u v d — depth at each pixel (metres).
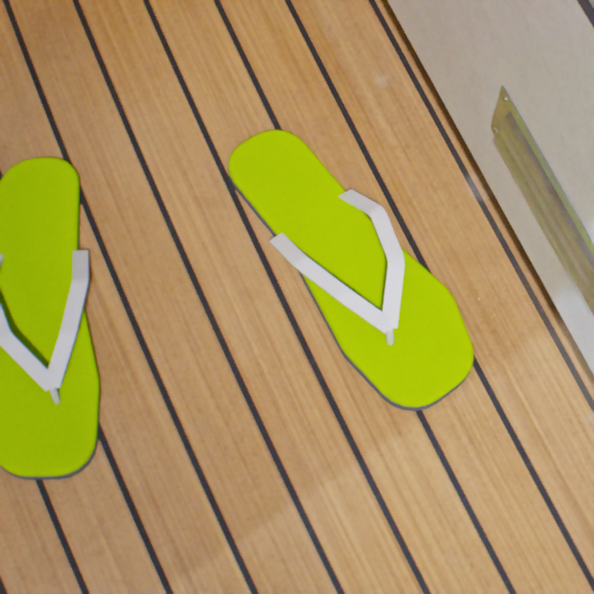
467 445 1.050
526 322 1.106
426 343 1.064
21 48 1.142
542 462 1.052
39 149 1.104
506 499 1.035
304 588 0.984
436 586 0.999
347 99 1.165
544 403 1.078
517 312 1.109
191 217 1.098
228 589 0.975
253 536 0.995
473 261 1.123
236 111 1.145
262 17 1.189
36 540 0.968
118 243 1.079
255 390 1.044
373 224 1.073
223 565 0.982
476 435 1.054
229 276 1.081
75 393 1.005
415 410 1.052
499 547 1.018
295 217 1.094
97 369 1.025
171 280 1.073
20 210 1.062
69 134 1.114
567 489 1.051
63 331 0.989
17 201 1.065
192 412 1.029
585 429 1.074
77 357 1.017
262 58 1.171
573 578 1.016
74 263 1.037
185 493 1.001
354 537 1.006
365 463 1.032
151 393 1.031
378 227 1.069
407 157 1.155
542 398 1.080
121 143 1.117
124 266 1.072
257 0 1.195
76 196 1.075
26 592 0.950
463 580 1.003
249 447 1.024
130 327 1.051
